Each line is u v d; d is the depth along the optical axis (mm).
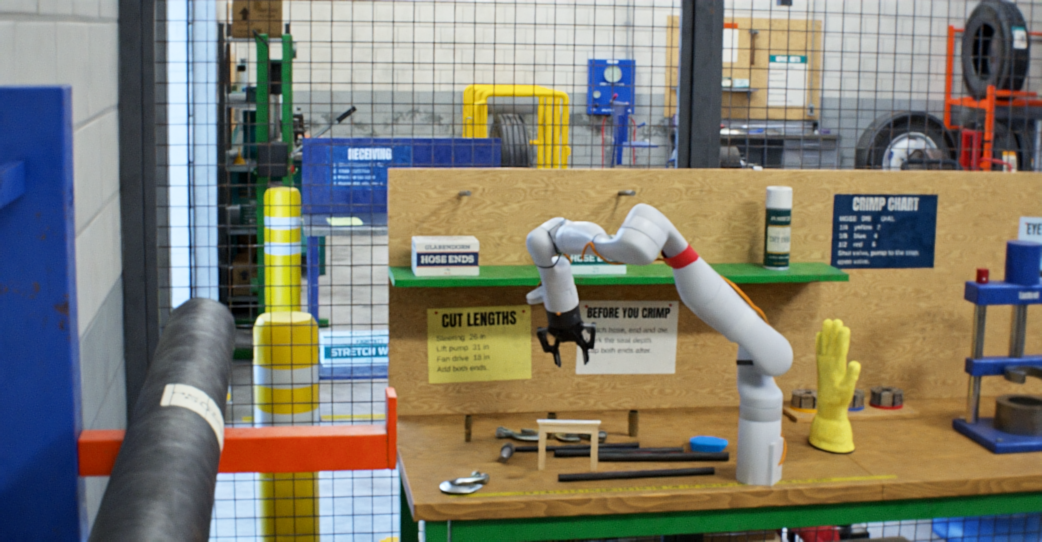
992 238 3810
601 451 3288
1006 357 3508
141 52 3383
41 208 1730
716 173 3647
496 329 3616
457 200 3546
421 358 3596
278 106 8133
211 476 1436
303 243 11071
